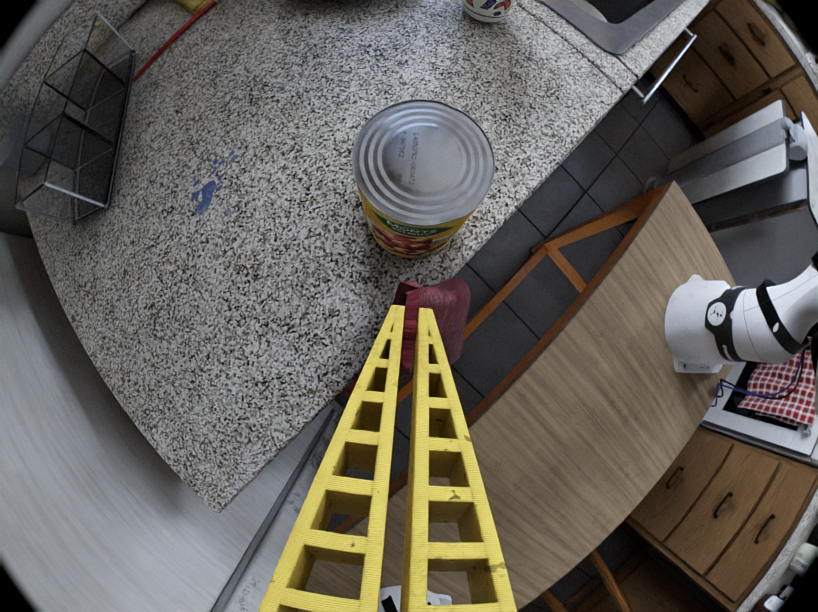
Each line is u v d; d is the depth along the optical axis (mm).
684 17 288
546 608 1185
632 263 463
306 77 259
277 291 256
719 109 949
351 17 262
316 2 261
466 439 63
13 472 131
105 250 248
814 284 184
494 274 1192
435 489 54
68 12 152
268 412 254
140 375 248
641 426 461
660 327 464
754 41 520
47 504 148
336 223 259
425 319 96
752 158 503
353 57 261
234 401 253
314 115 259
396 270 260
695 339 403
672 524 800
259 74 257
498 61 268
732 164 584
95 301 247
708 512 700
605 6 434
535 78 269
